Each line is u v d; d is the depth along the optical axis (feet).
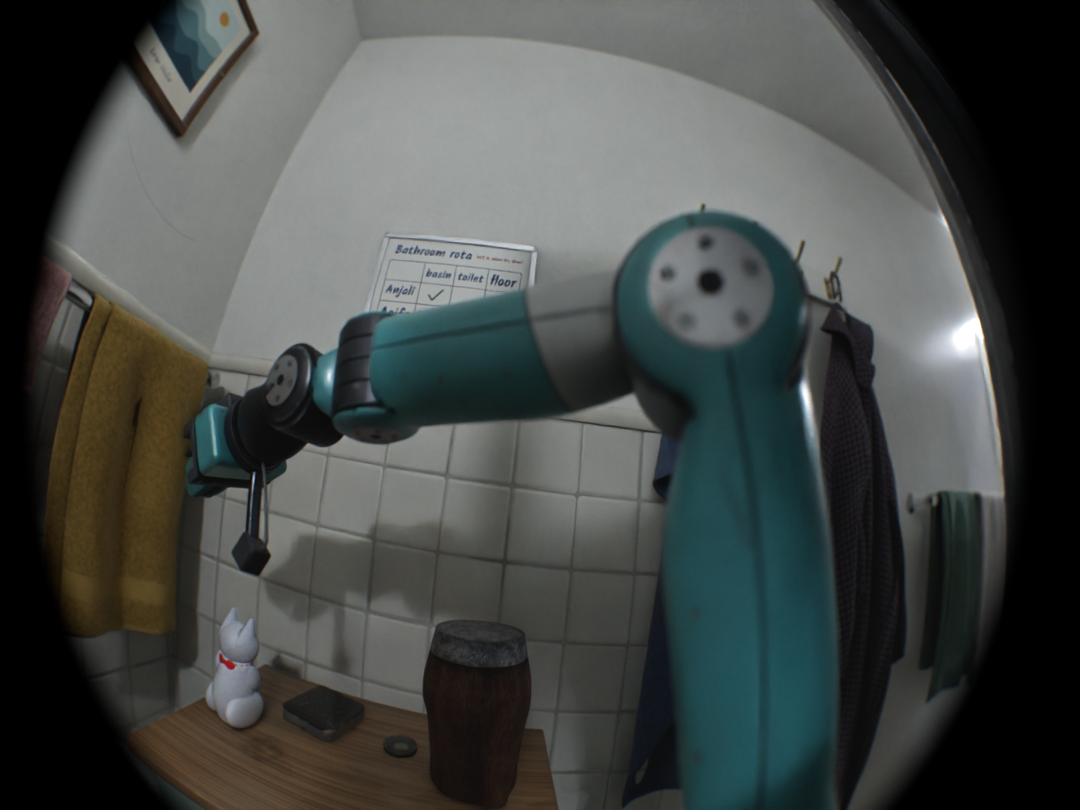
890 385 2.250
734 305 0.437
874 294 2.462
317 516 1.777
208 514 1.706
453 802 0.945
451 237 2.175
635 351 0.504
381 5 2.466
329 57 2.407
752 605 0.355
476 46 2.792
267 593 1.646
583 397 0.643
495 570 1.789
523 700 1.131
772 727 0.300
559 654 1.705
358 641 1.642
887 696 1.640
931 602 1.672
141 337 1.136
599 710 1.639
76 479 0.784
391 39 2.804
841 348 2.019
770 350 0.413
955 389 2.354
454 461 1.903
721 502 0.405
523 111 2.560
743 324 0.425
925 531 1.972
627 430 2.004
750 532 0.378
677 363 0.464
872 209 2.781
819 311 2.329
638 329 0.500
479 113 2.528
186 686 1.414
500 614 1.737
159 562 1.210
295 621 1.629
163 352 1.294
